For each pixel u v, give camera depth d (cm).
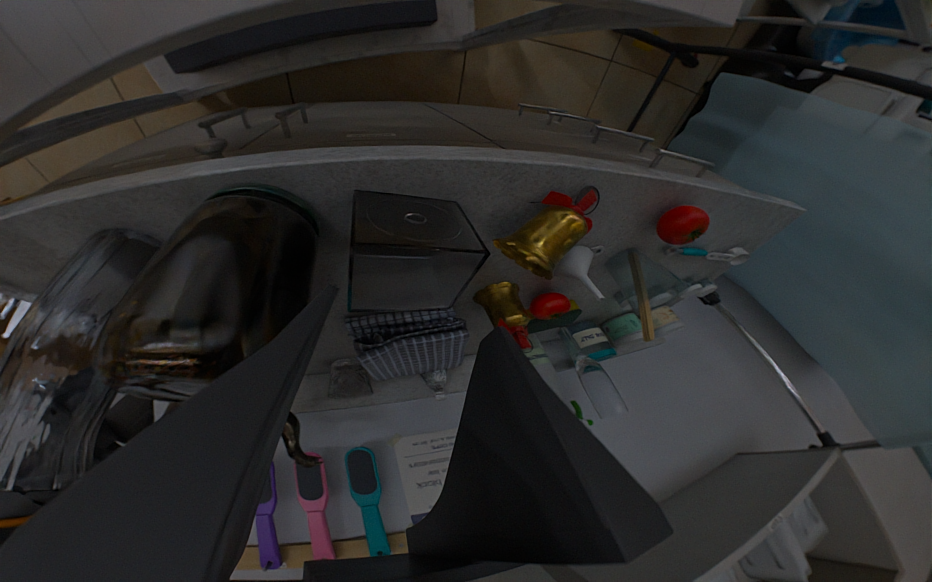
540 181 18.7
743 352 67.9
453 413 50.9
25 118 7.8
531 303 36.3
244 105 58.8
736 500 26.8
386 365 33.7
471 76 66.1
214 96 53.2
